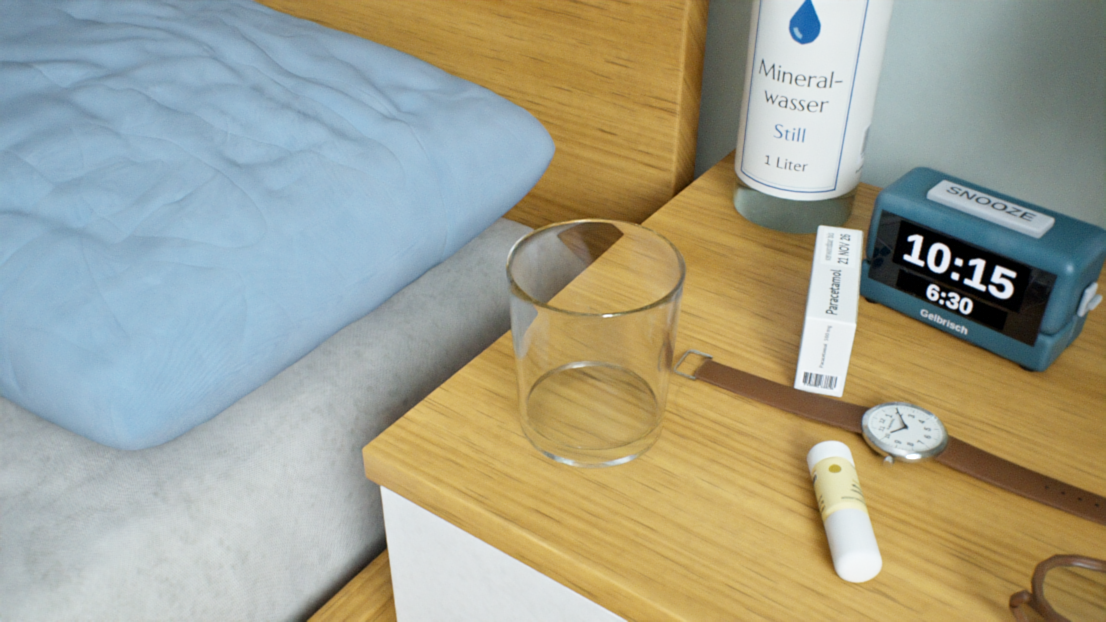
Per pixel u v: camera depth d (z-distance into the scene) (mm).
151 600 571
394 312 729
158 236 584
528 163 749
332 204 631
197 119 662
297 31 796
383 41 888
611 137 797
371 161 663
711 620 437
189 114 663
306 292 607
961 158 697
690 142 783
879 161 731
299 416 652
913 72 688
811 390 551
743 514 484
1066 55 631
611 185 820
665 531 476
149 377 537
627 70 760
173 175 622
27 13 807
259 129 665
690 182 807
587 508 487
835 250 576
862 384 558
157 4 807
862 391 553
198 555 592
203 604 597
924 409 526
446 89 760
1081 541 472
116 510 582
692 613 440
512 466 509
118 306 555
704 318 605
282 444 639
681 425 532
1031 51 641
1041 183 675
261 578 627
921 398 549
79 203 595
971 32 656
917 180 588
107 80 683
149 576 571
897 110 707
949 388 555
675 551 467
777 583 452
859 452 517
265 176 637
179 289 564
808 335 533
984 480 498
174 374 545
